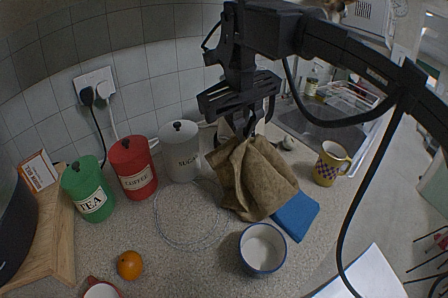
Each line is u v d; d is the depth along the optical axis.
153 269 0.276
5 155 0.154
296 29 0.111
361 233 1.160
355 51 0.082
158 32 0.421
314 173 0.440
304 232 0.327
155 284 0.255
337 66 0.097
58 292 0.196
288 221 0.346
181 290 0.252
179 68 0.518
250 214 0.354
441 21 0.994
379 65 0.071
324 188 0.419
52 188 0.288
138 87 0.471
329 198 0.393
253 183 0.330
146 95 0.499
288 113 0.773
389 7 0.534
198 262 0.292
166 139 0.379
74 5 0.245
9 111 0.231
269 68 0.747
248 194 0.372
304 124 0.920
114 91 0.423
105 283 0.175
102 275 0.250
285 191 0.330
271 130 0.636
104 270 0.259
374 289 0.244
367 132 0.656
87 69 0.352
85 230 0.316
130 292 0.238
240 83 0.237
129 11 0.343
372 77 0.078
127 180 0.349
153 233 0.332
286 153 0.533
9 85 0.208
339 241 0.135
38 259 0.165
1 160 0.136
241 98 0.241
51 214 0.238
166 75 0.505
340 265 0.144
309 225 0.338
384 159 1.917
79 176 0.286
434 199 1.131
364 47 0.075
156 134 0.588
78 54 0.317
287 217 0.354
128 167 0.329
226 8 0.164
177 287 0.255
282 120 0.767
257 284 0.260
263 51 0.130
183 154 0.392
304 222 0.341
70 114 0.373
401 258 0.873
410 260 0.821
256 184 0.327
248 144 0.337
